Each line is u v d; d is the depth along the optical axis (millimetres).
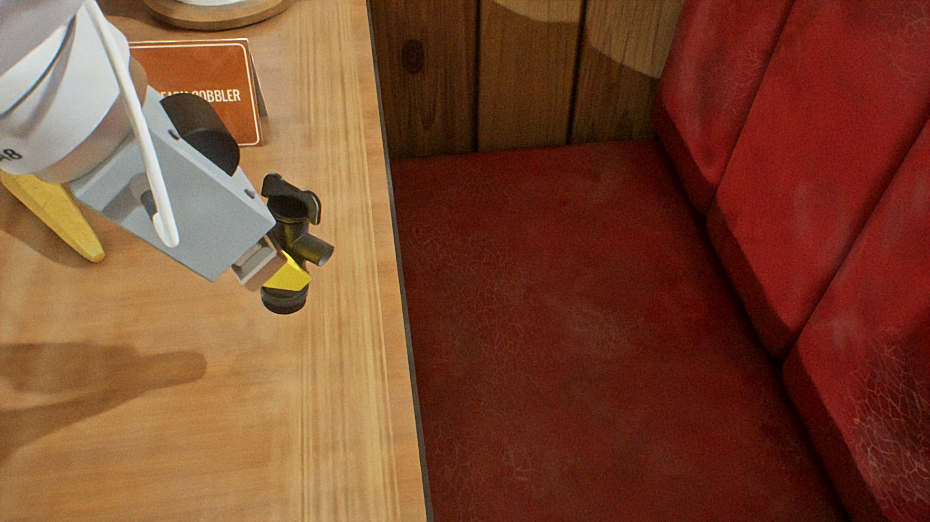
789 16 813
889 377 680
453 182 1107
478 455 813
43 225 609
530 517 767
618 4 1070
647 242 1026
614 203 1078
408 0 1023
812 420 792
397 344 534
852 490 734
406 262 999
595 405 858
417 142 1182
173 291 564
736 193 922
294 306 477
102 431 486
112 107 332
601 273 989
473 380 878
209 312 551
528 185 1103
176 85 644
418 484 464
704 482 794
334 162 664
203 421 492
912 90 647
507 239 1026
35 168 326
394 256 590
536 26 1075
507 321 936
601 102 1179
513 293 965
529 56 1106
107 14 824
